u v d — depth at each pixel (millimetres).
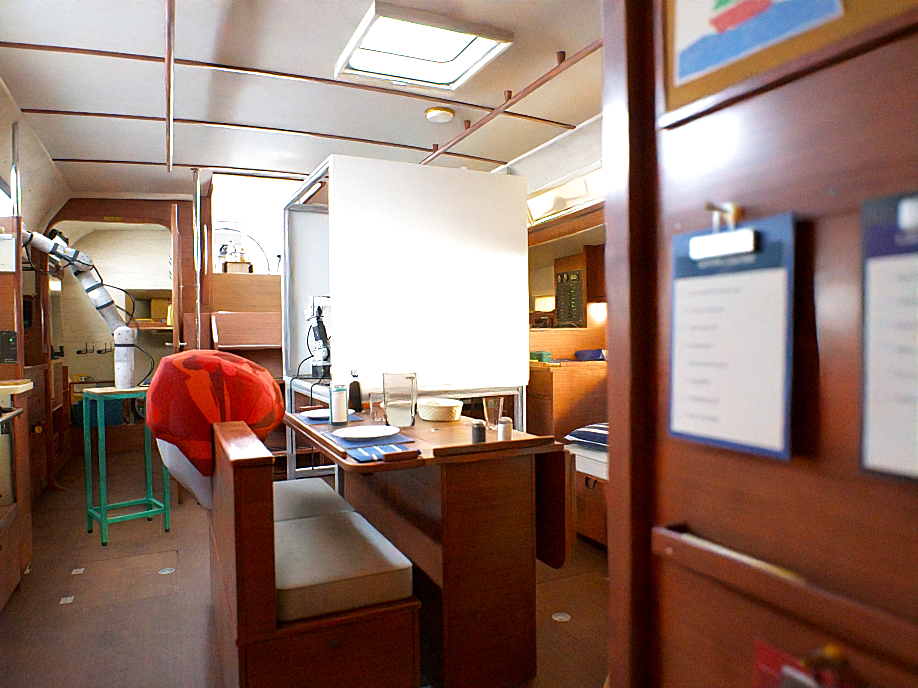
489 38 2113
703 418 703
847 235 572
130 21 1994
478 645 1777
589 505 2976
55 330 7038
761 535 664
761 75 637
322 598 1507
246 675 1417
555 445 1823
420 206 2914
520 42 2221
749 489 677
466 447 1704
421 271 2919
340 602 1526
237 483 1398
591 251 3957
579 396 3316
